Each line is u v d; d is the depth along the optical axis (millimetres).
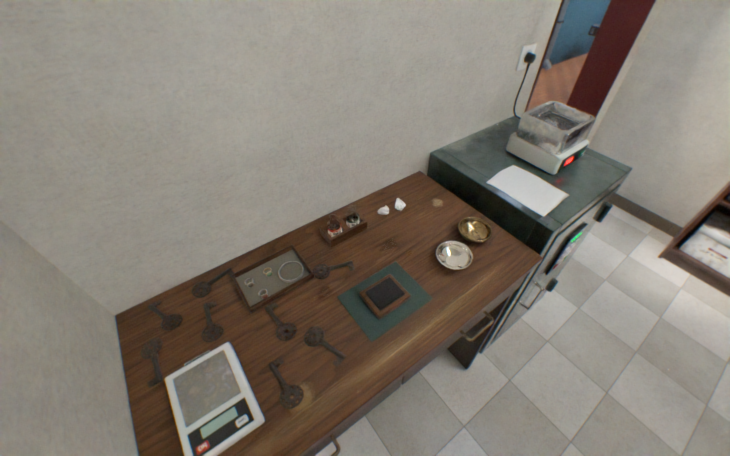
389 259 827
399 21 721
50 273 548
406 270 802
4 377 353
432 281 778
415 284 768
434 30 797
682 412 1274
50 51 416
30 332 429
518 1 919
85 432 434
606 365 1417
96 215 570
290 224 889
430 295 749
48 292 515
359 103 791
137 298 723
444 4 768
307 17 596
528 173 998
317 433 546
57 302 526
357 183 960
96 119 490
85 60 443
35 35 399
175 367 625
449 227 910
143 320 698
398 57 779
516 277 785
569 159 977
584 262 1847
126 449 502
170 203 644
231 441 517
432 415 1279
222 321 698
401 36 748
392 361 638
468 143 1128
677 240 1748
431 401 1318
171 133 570
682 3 1521
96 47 442
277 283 764
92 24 426
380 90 806
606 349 1471
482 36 915
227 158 664
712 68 1534
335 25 638
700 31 1513
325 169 850
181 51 507
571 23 4026
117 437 496
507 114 1261
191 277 784
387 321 698
